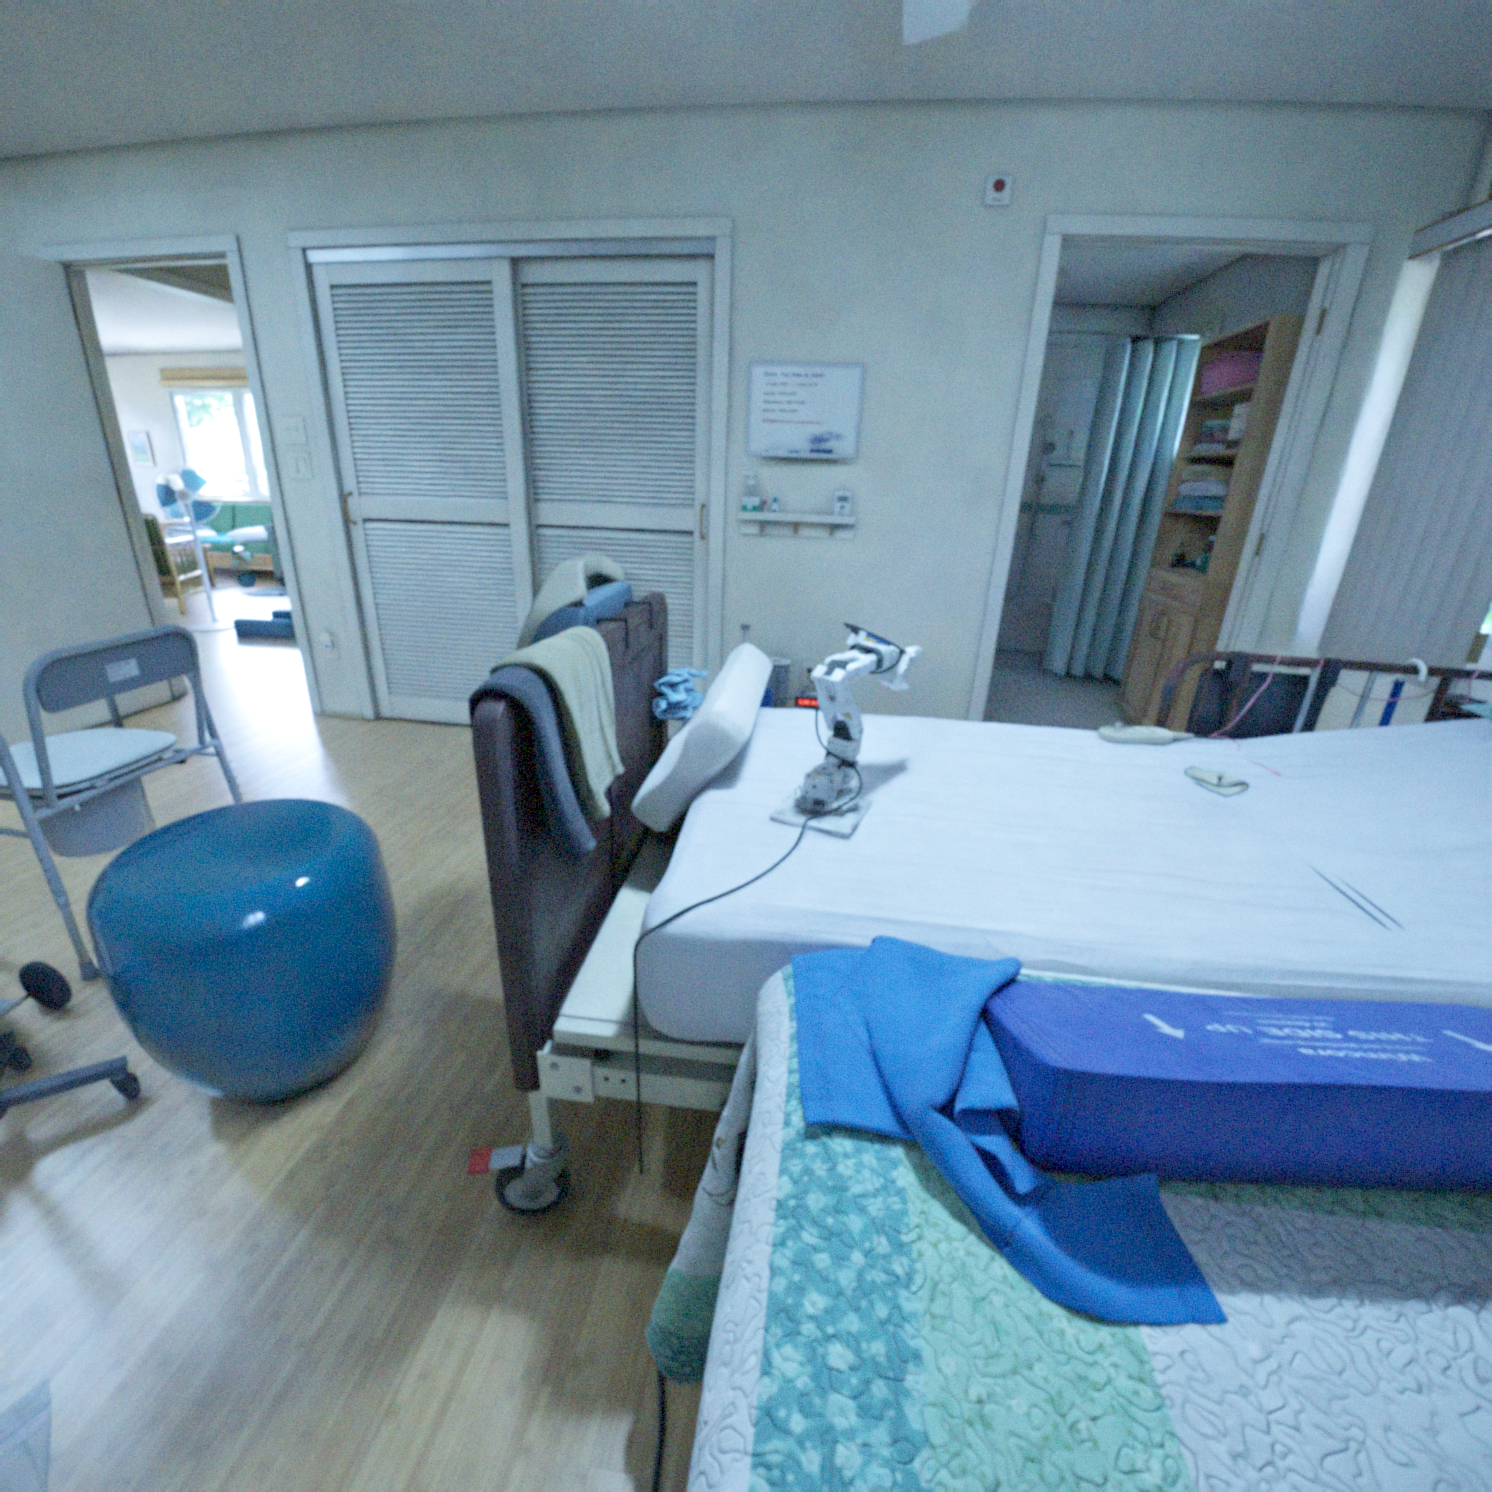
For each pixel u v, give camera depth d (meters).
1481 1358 0.387
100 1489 0.770
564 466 2.859
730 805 1.134
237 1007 1.111
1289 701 1.583
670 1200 1.164
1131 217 2.203
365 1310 0.979
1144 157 2.151
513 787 0.813
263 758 2.868
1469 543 1.907
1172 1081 0.455
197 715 1.835
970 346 2.424
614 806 1.266
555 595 1.175
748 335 2.519
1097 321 4.463
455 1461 0.825
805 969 0.715
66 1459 0.792
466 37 1.937
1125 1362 0.389
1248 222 2.157
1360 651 2.313
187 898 1.074
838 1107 0.538
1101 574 4.114
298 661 4.334
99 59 2.015
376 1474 0.807
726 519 2.773
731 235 2.400
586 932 1.167
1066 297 4.337
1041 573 5.080
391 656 3.254
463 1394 0.891
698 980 0.857
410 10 1.817
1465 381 1.948
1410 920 0.882
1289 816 1.167
